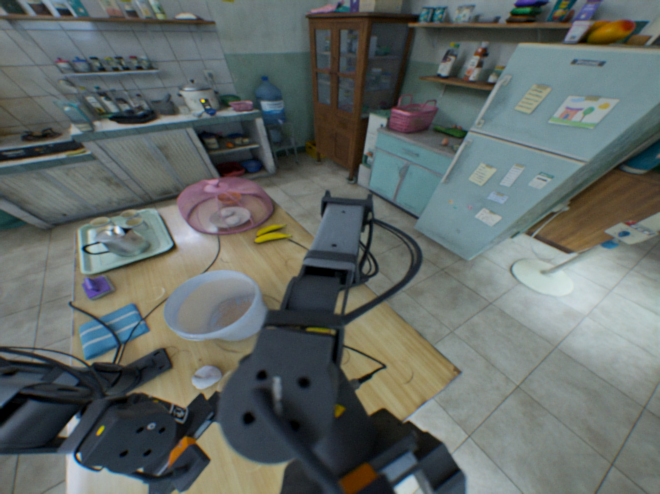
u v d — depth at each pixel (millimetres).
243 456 101
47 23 1428
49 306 1394
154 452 242
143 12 1521
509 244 1859
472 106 1599
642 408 1056
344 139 2219
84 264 758
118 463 222
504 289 1533
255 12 1857
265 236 861
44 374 371
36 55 1498
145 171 1931
